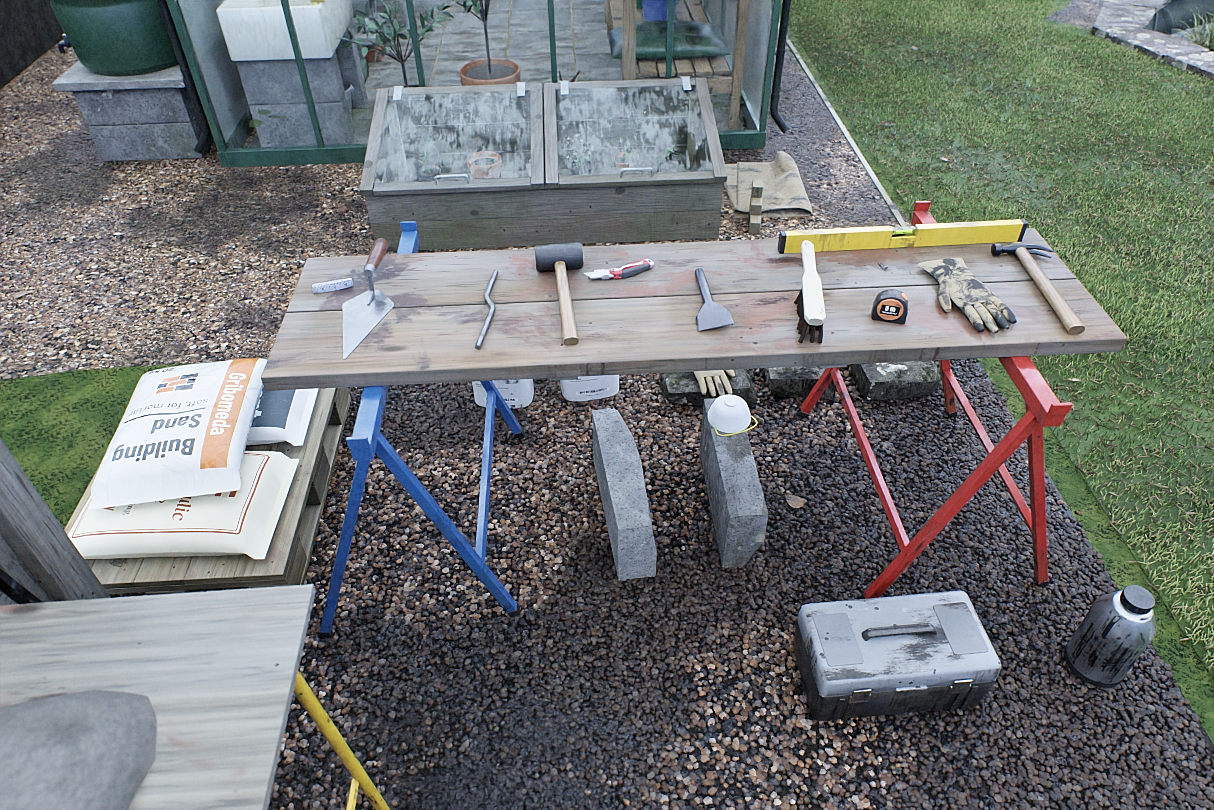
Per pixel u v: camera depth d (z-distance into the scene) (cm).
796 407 268.8
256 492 214.1
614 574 220.8
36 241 350.7
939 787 178.4
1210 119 426.4
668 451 254.7
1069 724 188.5
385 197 325.1
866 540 227.9
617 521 207.0
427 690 196.6
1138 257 331.6
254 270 332.3
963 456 251.2
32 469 252.1
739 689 195.7
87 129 433.4
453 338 178.3
